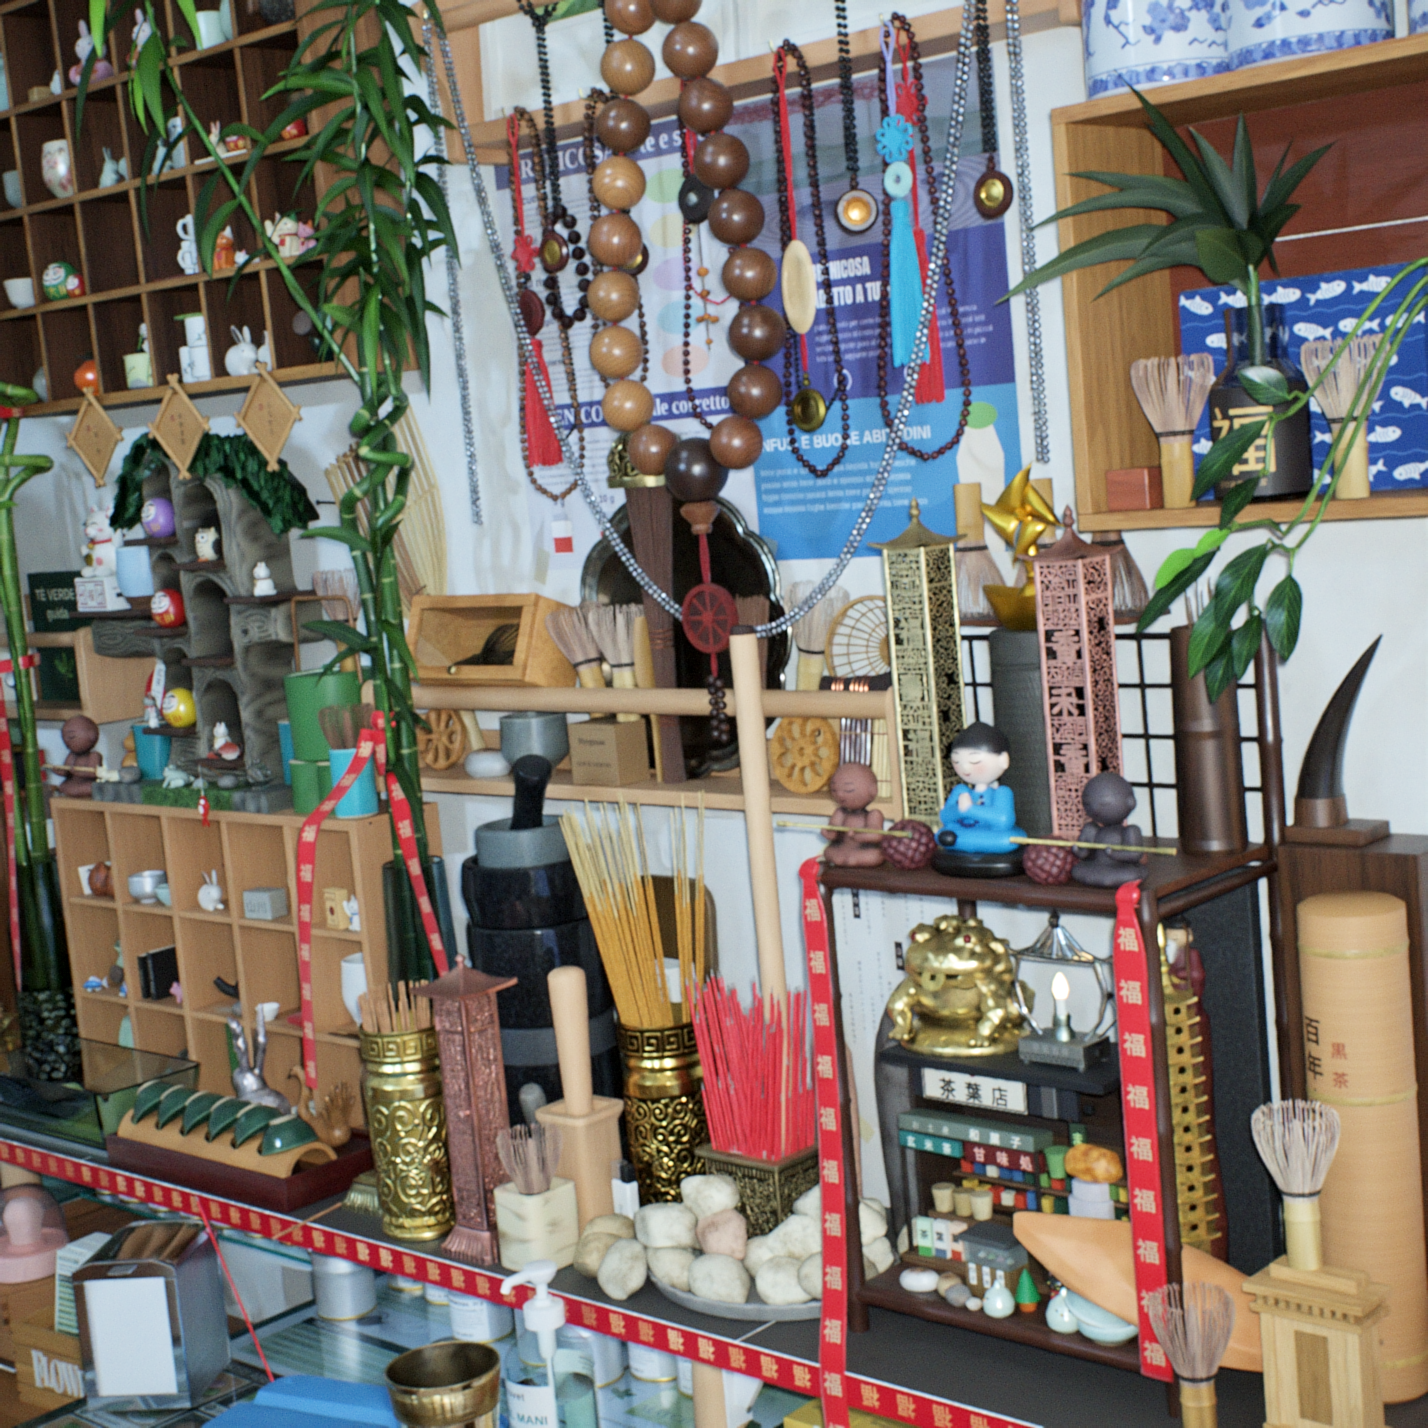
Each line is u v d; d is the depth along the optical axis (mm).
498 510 2259
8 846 2856
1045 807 1689
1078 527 1799
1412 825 1645
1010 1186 1841
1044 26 1727
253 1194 2211
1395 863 1577
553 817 2140
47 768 2917
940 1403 1638
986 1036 1737
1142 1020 1529
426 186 2010
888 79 1738
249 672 2432
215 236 2137
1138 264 1590
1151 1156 1541
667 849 2170
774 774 2044
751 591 2037
